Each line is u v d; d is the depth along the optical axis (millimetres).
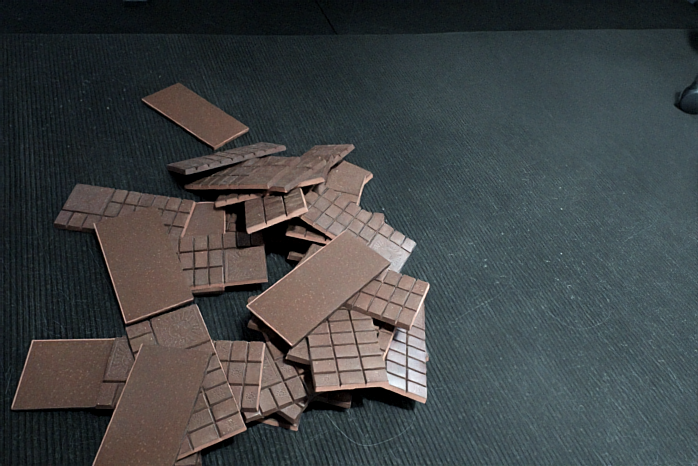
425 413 704
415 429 688
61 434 615
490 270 883
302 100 1090
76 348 665
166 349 630
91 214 807
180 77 1068
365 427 678
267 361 669
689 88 1301
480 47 1353
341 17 1339
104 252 757
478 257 897
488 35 1400
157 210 802
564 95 1273
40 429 615
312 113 1069
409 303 714
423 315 781
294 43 1219
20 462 591
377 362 651
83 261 763
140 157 911
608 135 1196
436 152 1058
